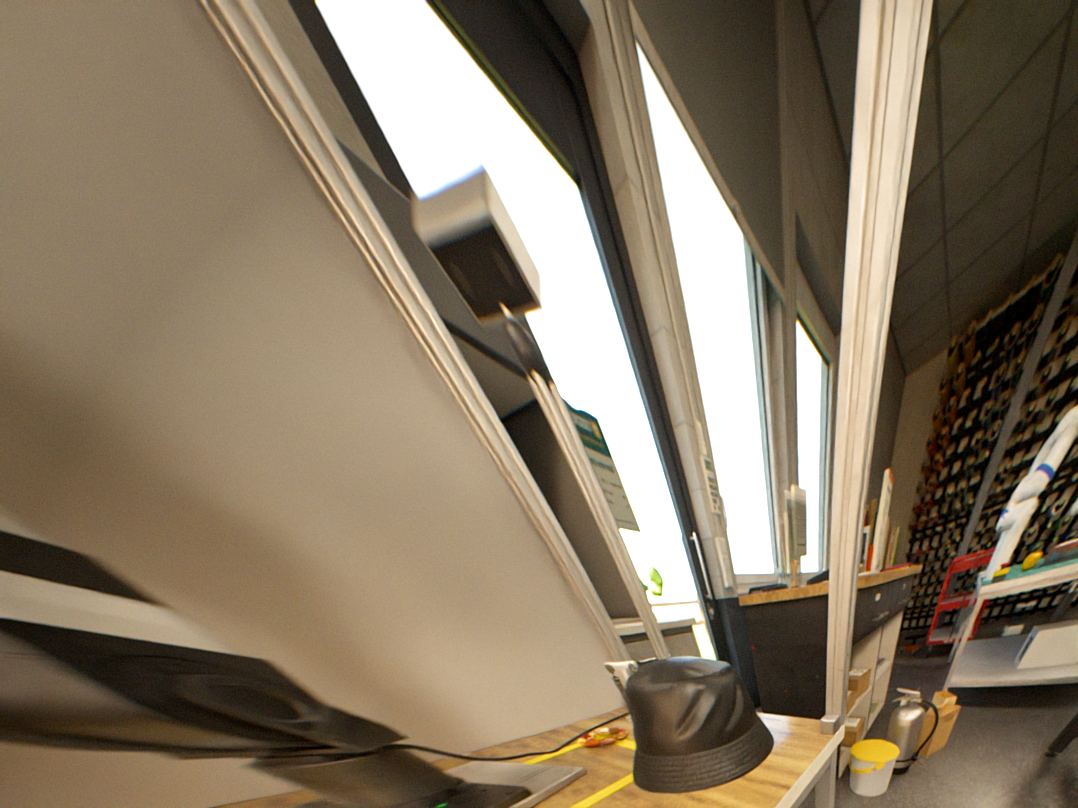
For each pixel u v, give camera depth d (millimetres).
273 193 380
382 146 1050
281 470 376
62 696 220
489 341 753
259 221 375
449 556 445
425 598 435
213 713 238
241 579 369
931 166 2556
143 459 345
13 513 327
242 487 366
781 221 1974
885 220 214
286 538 379
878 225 215
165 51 359
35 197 331
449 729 469
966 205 2821
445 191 318
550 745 496
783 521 1048
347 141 955
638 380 1533
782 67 1906
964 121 2452
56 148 335
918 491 4321
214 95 369
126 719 227
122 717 226
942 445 4014
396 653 426
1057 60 2434
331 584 395
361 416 402
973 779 1423
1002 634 3851
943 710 1653
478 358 773
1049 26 2315
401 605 424
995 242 3144
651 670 295
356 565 403
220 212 366
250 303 370
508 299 332
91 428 336
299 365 382
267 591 376
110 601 233
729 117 1665
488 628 478
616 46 1332
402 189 1065
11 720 225
